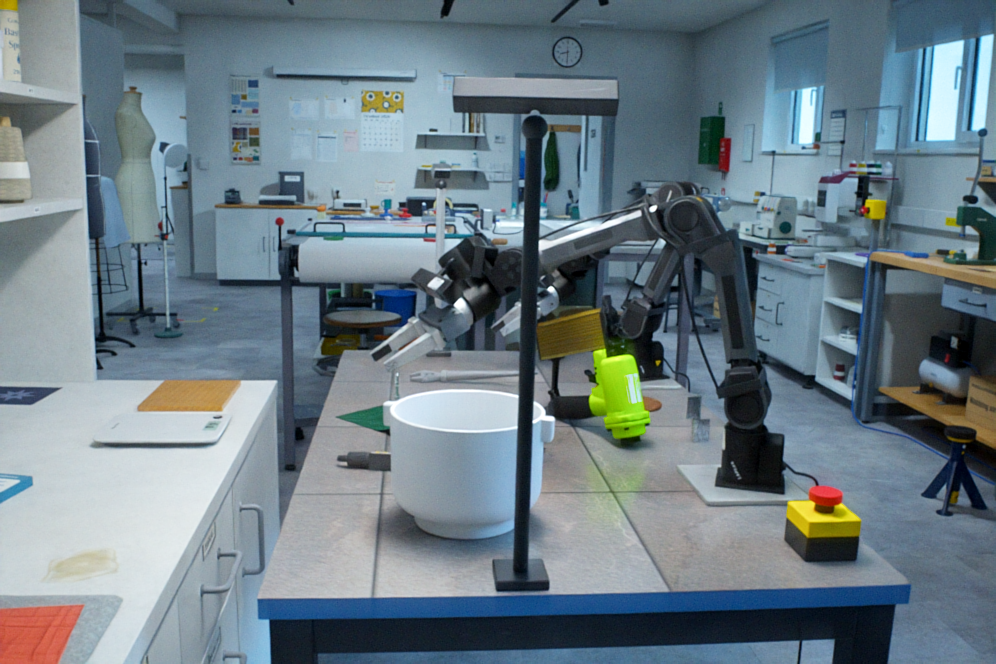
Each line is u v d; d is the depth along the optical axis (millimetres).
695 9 7811
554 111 944
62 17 1889
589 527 1203
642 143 9369
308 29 8835
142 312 6490
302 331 6600
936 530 3212
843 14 6080
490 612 1011
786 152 6960
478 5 7933
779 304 5519
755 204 7222
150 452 1578
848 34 6015
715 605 1034
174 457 1556
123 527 1257
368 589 1014
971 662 2335
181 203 9230
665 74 9254
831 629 1065
